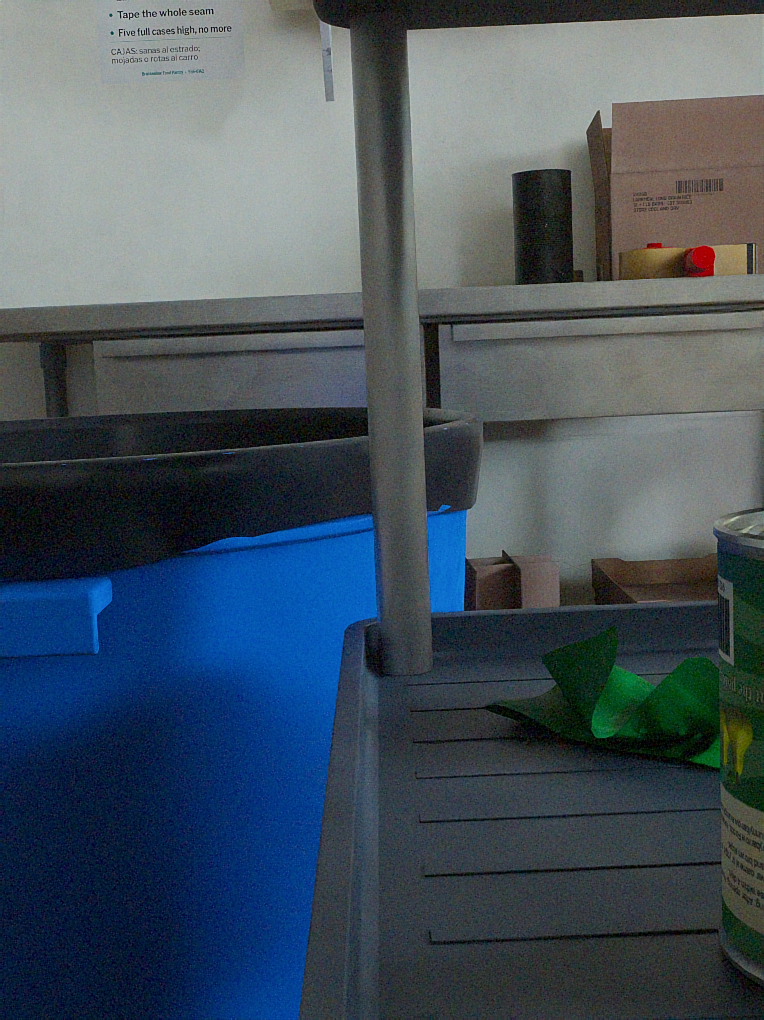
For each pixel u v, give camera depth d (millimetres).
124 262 2556
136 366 1881
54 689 678
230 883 724
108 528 659
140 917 709
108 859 699
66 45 2506
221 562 692
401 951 348
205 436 1174
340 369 1882
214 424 1171
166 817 703
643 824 430
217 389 1885
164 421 1175
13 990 709
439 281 2563
